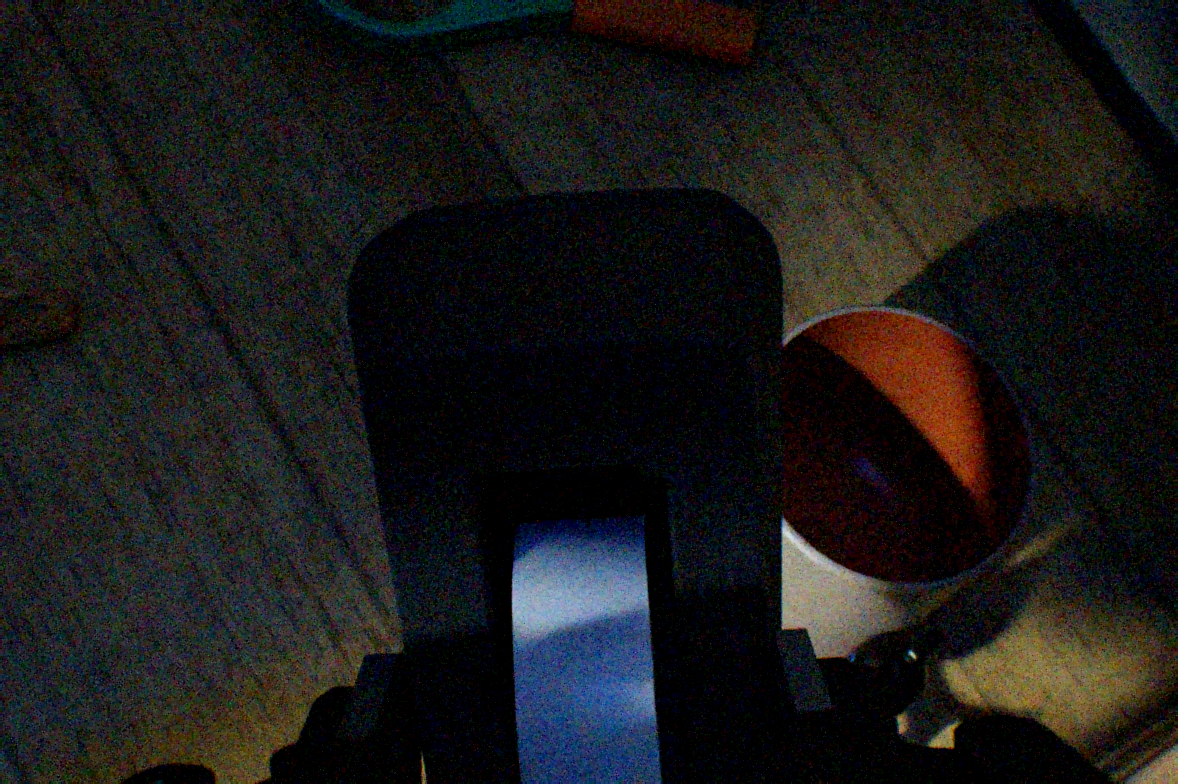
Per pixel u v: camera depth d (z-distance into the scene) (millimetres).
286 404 535
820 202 596
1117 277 606
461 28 583
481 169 578
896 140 611
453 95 587
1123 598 560
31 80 561
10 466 513
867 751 226
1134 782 404
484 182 576
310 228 559
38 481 513
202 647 503
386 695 260
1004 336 589
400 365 233
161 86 569
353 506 527
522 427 240
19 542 505
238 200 558
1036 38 639
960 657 543
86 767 485
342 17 576
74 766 485
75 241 543
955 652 543
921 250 596
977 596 551
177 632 504
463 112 585
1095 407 585
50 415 521
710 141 597
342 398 539
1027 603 554
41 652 495
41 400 522
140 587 507
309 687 504
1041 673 545
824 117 609
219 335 540
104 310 536
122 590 505
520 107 589
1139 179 623
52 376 526
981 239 602
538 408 238
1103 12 659
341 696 272
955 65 628
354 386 541
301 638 509
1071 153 622
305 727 261
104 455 519
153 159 558
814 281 584
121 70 568
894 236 596
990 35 635
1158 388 592
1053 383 585
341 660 509
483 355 232
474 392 236
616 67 602
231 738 495
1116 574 563
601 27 595
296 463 529
